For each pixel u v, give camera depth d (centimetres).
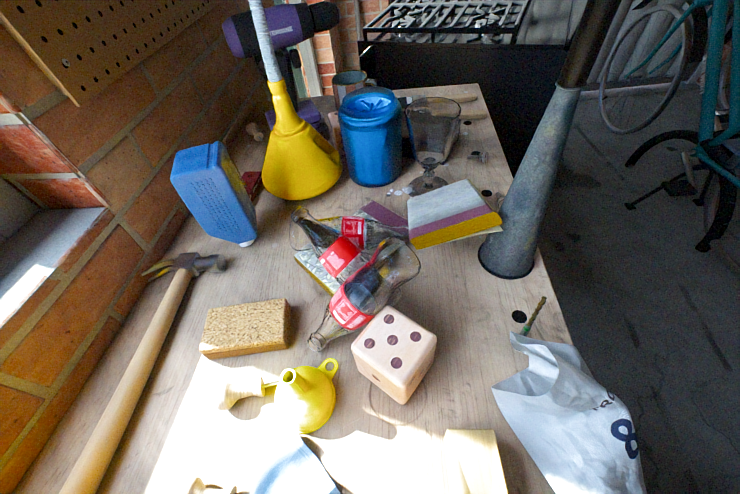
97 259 44.3
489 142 65.8
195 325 45.7
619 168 183.8
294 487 31.7
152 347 41.7
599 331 125.3
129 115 49.9
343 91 75.8
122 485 34.1
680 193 135.0
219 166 41.2
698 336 120.3
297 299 46.5
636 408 107.7
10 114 36.6
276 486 32.0
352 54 226.6
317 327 43.2
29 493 34.9
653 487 95.1
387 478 31.5
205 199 43.9
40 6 36.5
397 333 33.9
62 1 38.7
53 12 37.7
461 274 45.9
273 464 32.4
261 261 52.1
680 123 203.3
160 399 39.4
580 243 153.4
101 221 44.9
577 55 25.9
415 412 35.1
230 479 33.1
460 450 28.6
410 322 34.5
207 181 42.1
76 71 39.8
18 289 37.7
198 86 66.8
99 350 44.4
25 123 37.0
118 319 47.7
